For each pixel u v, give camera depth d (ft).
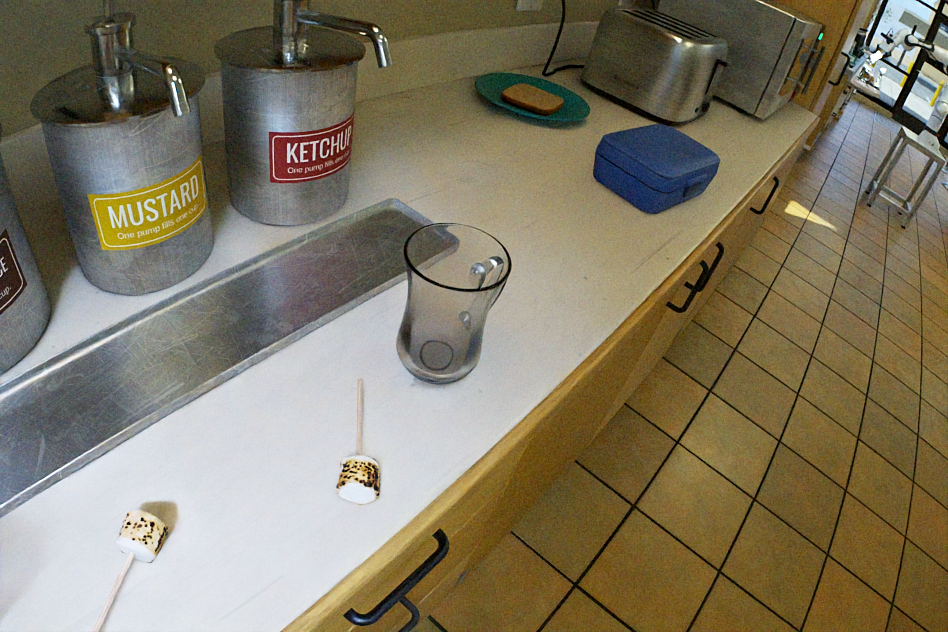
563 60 4.266
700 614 4.039
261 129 1.687
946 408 6.651
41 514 1.041
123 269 1.499
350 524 1.218
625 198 2.593
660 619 3.977
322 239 1.937
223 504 1.185
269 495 1.228
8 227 1.162
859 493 5.217
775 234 9.346
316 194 1.924
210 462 1.255
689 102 3.476
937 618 4.059
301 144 1.751
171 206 1.469
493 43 3.463
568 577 4.167
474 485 1.376
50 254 1.650
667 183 2.409
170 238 1.527
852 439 5.825
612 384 3.429
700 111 3.772
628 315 1.965
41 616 0.879
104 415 1.260
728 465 5.258
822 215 10.667
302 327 1.572
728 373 6.288
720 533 4.651
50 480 1.079
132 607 0.961
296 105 1.646
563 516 4.572
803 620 4.057
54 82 1.290
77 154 1.219
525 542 4.344
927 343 7.871
